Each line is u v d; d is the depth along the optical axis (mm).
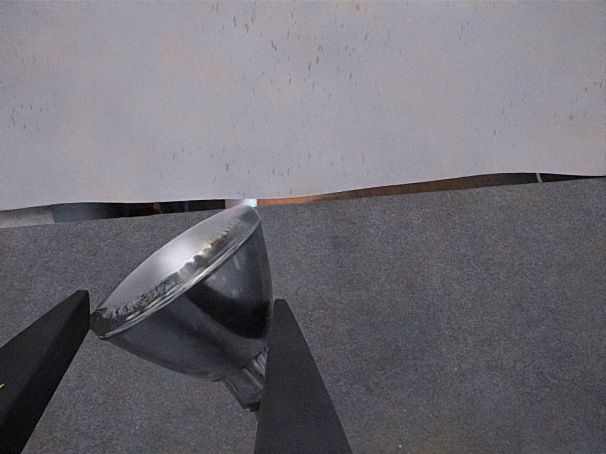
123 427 476
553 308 555
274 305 301
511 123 633
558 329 542
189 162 606
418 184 2048
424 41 570
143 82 556
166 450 466
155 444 468
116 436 472
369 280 571
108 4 516
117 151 593
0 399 232
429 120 616
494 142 643
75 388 496
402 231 610
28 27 525
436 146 634
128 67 547
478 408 493
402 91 594
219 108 576
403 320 544
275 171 617
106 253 584
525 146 649
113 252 585
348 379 506
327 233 606
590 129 636
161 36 535
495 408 493
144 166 603
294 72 562
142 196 622
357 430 479
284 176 621
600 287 572
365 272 576
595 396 502
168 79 557
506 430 482
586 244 604
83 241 593
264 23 535
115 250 586
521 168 664
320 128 598
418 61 580
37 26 525
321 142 607
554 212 631
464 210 630
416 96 599
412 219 620
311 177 626
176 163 605
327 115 592
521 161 659
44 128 577
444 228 613
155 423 479
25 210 671
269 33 540
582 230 616
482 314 550
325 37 550
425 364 517
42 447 465
